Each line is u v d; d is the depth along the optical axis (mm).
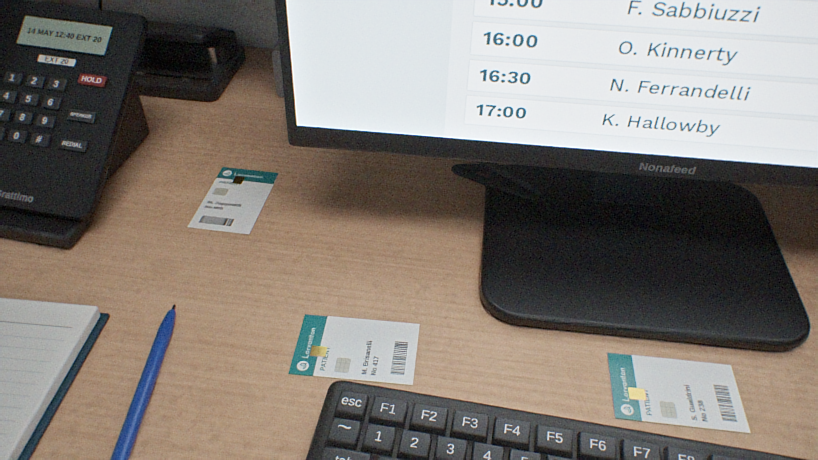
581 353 486
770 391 465
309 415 444
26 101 574
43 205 554
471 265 550
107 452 422
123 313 505
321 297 521
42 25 591
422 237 573
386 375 468
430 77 452
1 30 595
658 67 431
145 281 530
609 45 426
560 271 528
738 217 580
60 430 433
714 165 469
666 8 408
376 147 491
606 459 399
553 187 606
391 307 515
